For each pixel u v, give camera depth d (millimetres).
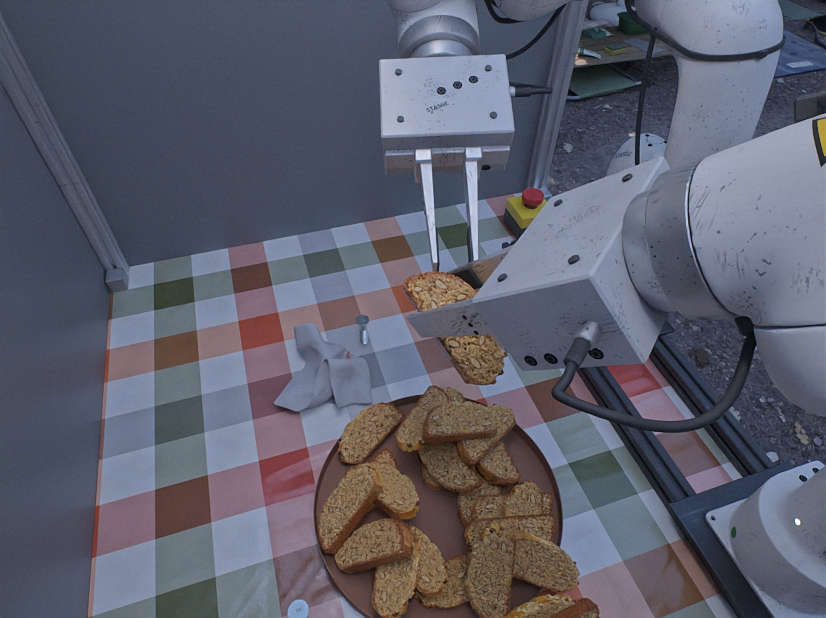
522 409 763
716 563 590
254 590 598
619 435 732
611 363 277
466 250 993
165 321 864
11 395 530
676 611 590
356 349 831
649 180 290
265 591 597
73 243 790
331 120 876
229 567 614
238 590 598
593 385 777
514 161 1056
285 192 943
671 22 482
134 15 690
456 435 642
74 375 687
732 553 592
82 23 679
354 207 1013
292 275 941
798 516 525
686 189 237
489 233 1028
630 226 262
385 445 720
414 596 591
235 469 695
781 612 553
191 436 726
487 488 666
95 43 698
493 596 553
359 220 1038
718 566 588
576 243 282
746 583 577
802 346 207
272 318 872
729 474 700
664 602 596
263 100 818
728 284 228
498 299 294
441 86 459
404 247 996
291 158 901
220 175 882
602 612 588
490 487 666
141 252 937
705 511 629
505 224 1047
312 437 728
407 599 560
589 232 283
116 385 780
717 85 462
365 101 871
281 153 889
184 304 890
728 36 438
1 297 554
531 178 1086
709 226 225
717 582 605
